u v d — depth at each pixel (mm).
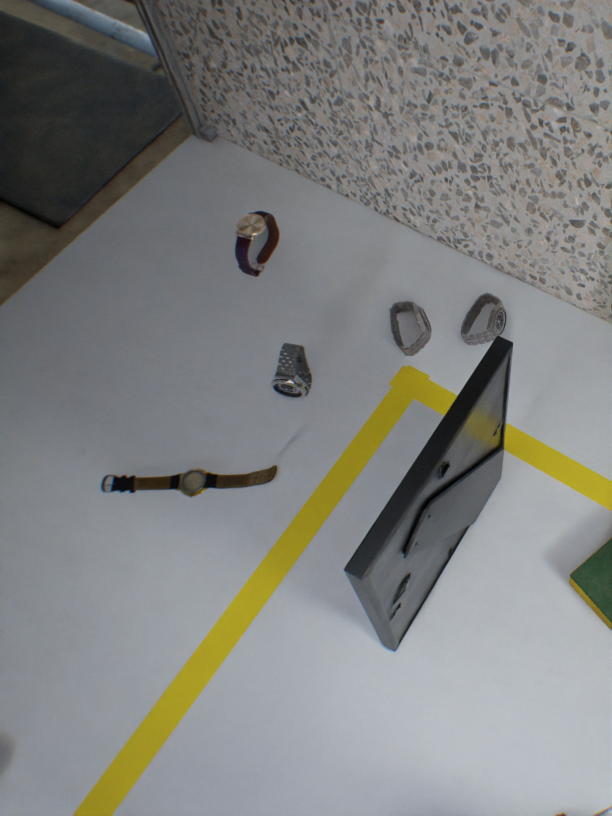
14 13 2624
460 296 1081
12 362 1024
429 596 875
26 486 938
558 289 1064
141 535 909
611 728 808
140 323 1056
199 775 785
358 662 840
